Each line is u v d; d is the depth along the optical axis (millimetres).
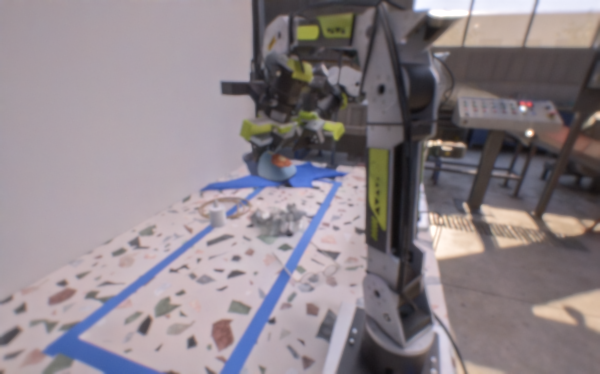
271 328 492
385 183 320
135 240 728
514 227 2486
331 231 802
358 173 1282
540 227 2501
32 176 545
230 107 1158
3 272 525
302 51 465
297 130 666
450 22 277
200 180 1044
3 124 492
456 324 1484
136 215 793
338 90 722
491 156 2573
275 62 513
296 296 564
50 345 448
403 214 300
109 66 654
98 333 472
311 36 382
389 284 353
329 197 1022
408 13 260
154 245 710
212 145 1081
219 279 603
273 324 500
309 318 515
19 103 509
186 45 874
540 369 1268
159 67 789
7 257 527
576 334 1451
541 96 4946
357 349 424
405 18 264
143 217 818
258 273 625
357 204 975
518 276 1865
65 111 582
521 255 2090
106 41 639
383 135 315
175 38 828
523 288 1759
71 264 632
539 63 4790
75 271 611
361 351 416
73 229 634
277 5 5691
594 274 1911
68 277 593
